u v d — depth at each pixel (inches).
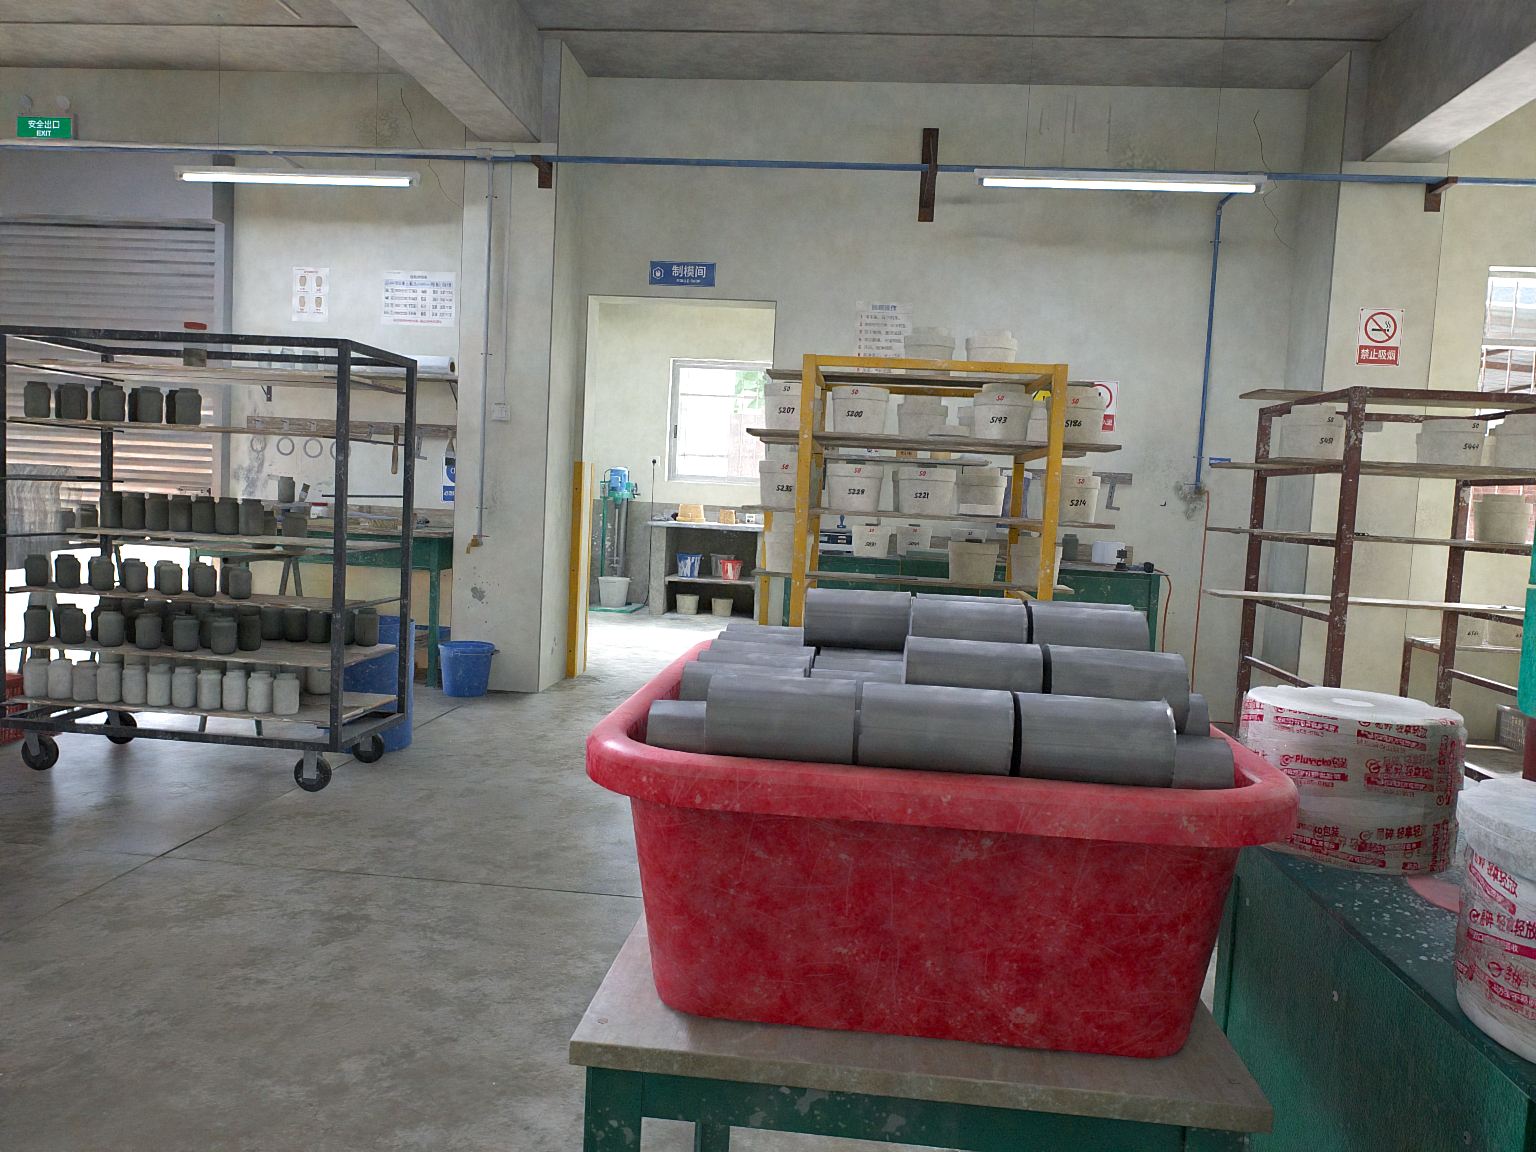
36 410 142.66
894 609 39.66
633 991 31.63
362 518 233.97
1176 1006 28.77
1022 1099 27.66
